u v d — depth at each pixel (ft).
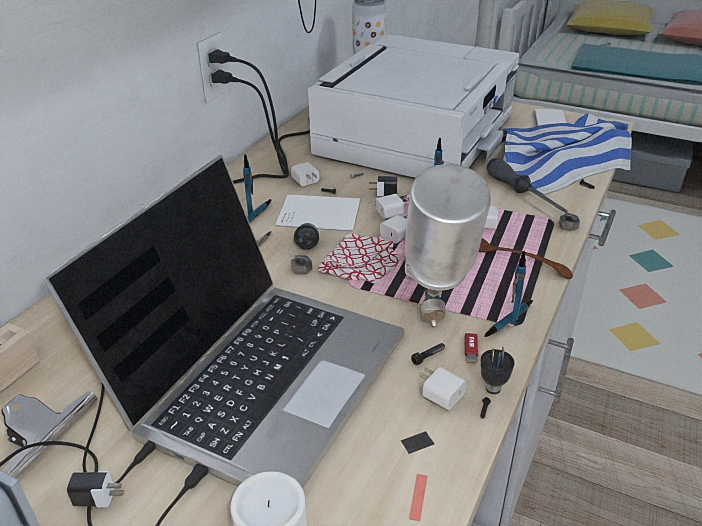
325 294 3.474
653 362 7.206
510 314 3.265
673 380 6.994
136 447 2.699
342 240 3.825
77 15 3.264
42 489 2.546
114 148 3.704
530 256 3.620
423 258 2.804
